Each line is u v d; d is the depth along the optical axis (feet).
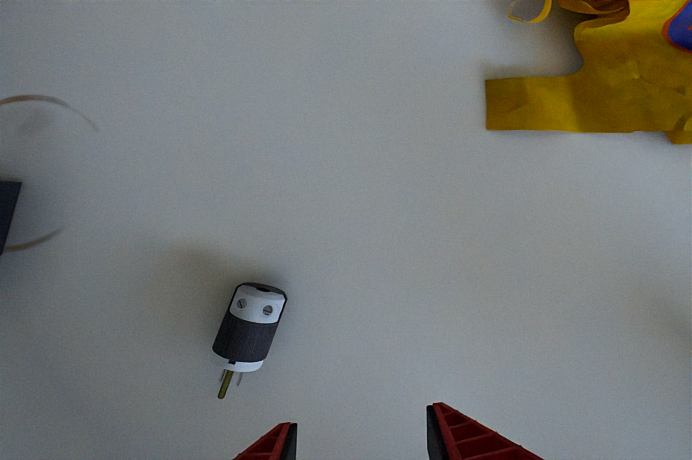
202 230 1.166
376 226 1.252
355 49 1.367
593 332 1.297
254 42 1.312
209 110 1.242
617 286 1.344
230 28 1.309
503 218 1.327
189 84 1.249
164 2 1.291
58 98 1.177
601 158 1.437
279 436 0.388
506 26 1.487
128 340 1.078
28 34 1.201
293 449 0.396
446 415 0.414
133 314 1.093
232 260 1.163
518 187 1.360
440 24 1.443
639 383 1.286
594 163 1.428
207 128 1.230
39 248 1.089
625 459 1.229
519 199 1.351
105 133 1.178
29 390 1.019
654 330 1.333
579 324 1.294
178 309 1.113
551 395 1.232
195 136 1.219
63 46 1.210
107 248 1.116
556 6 1.544
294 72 1.314
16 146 1.132
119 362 1.064
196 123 1.227
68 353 1.050
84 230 1.116
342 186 1.261
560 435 1.212
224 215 1.185
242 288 1.076
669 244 1.409
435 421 0.412
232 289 1.147
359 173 1.279
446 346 1.211
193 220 1.168
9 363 1.024
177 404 1.066
